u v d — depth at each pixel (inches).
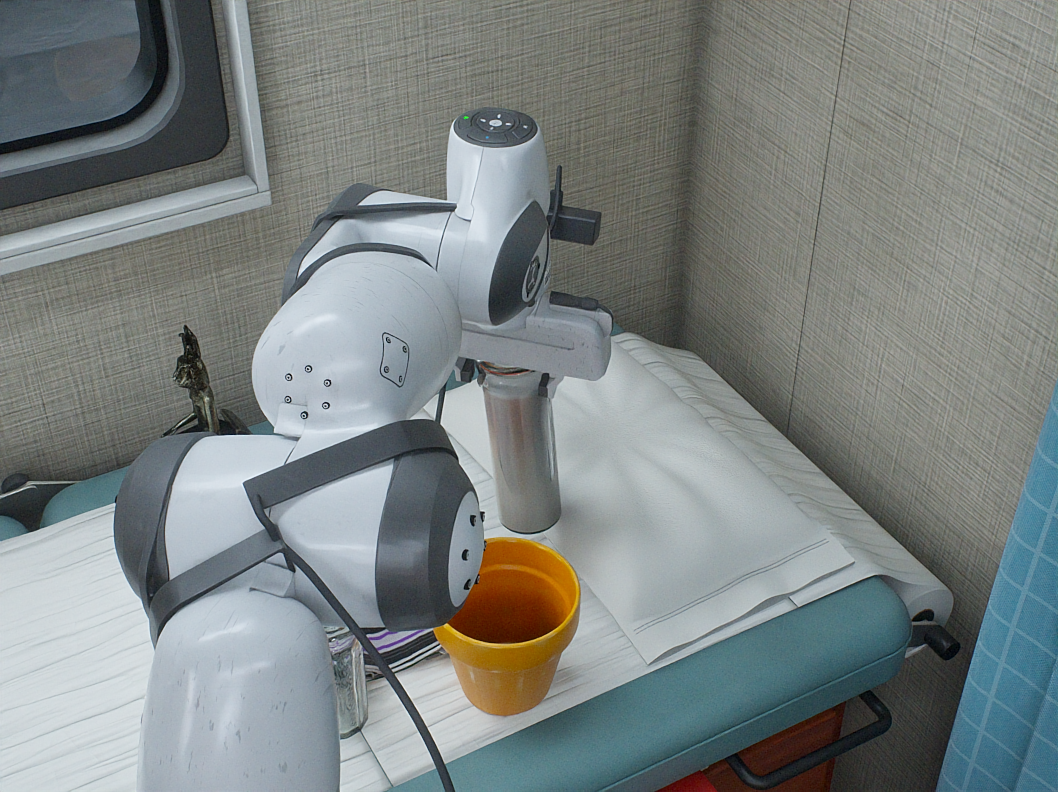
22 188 61.94
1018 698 58.65
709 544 62.10
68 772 55.73
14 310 65.17
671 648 60.32
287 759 31.74
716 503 63.33
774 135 72.75
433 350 37.87
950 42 60.54
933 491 70.25
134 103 64.15
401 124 69.68
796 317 75.65
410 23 67.03
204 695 31.29
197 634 31.69
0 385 66.85
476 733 57.08
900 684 77.69
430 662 59.78
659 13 73.63
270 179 67.82
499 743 56.86
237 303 70.61
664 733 57.57
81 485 68.06
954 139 61.95
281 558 33.67
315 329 35.37
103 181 63.50
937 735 76.21
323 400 35.35
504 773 55.84
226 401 73.45
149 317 68.67
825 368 74.86
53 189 62.61
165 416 72.14
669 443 65.89
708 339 84.03
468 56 69.48
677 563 61.68
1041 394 62.01
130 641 60.63
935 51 61.43
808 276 73.67
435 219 47.70
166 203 64.49
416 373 36.94
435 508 33.64
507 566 58.52
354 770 55.76
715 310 82.42
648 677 59.39
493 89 71.18
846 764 85.03
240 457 34.72
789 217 73.68
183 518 34.16
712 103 76.62
